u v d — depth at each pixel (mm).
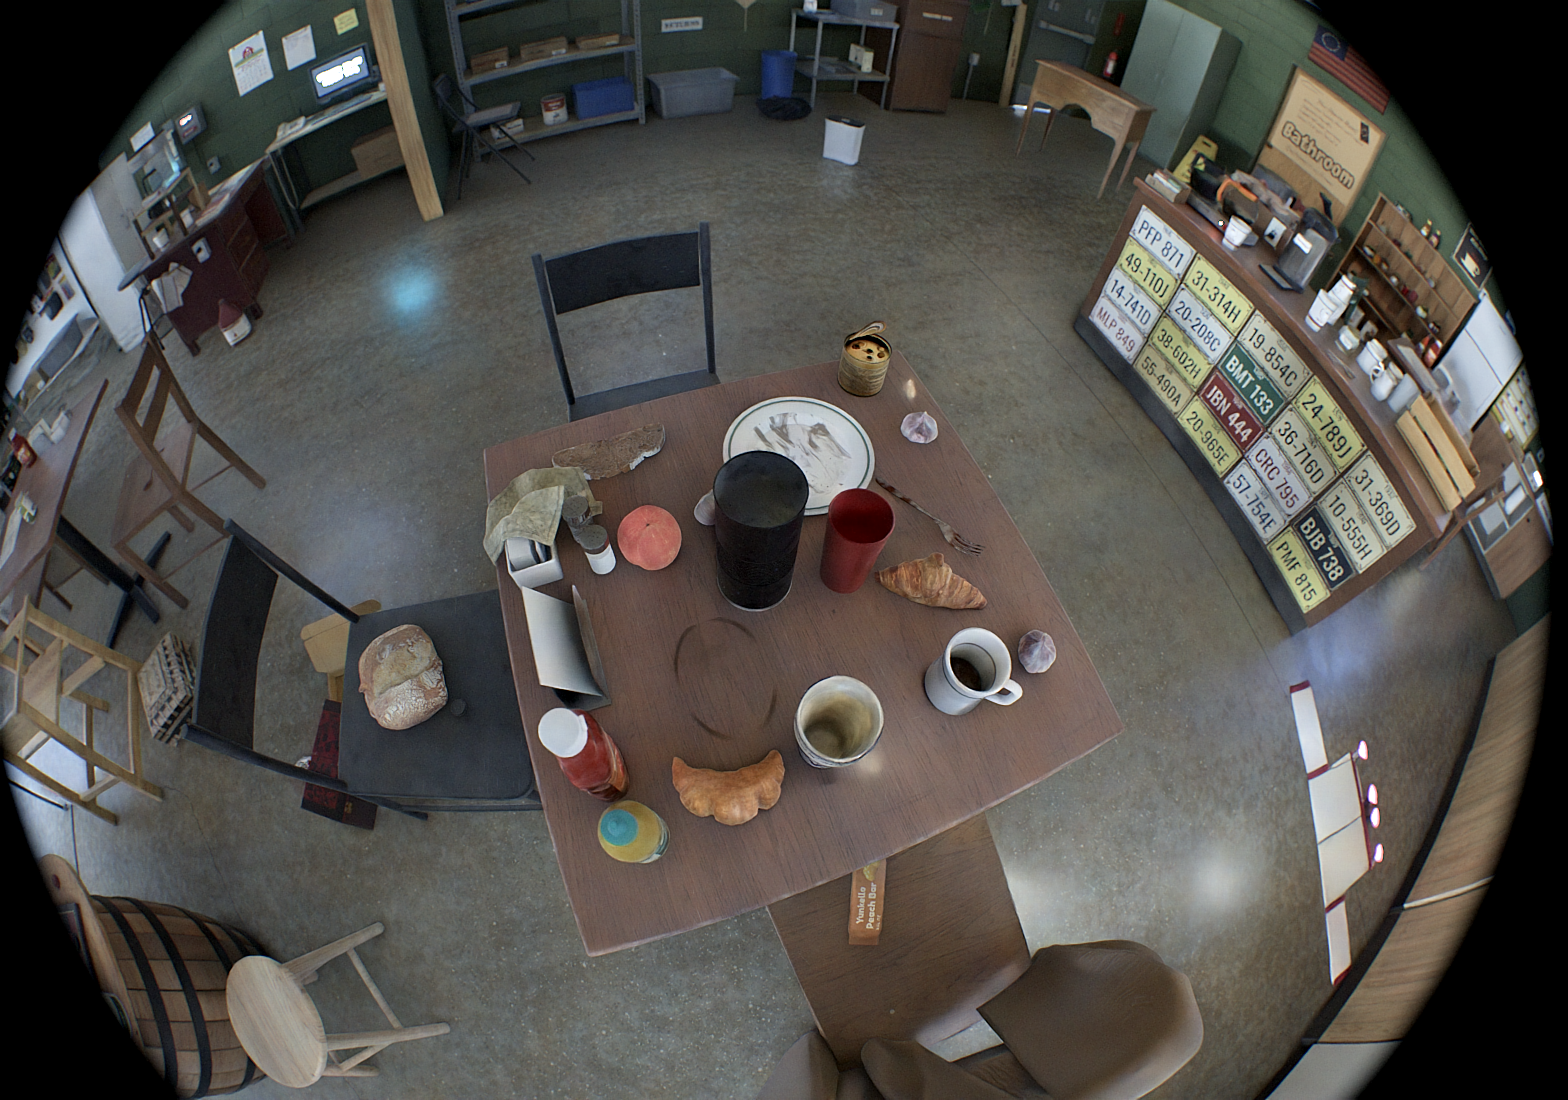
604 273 1105
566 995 1096
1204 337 1689
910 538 838
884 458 906
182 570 1518
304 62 1914
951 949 823
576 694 700
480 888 1198
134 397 911
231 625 680
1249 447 1659
